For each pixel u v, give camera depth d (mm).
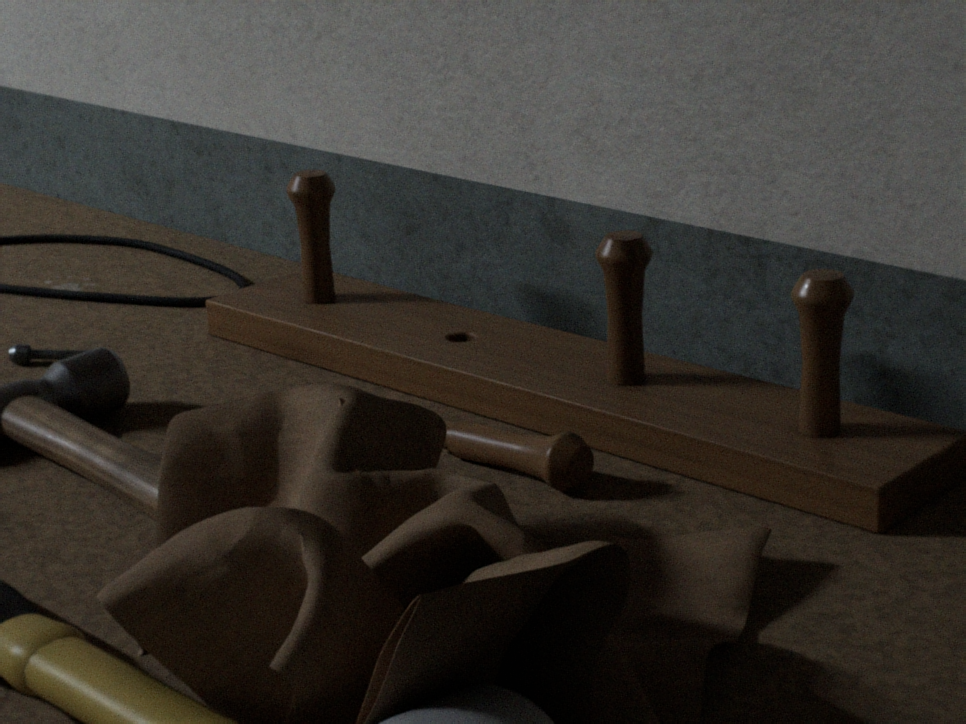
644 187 874
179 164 1140
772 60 802
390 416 657
